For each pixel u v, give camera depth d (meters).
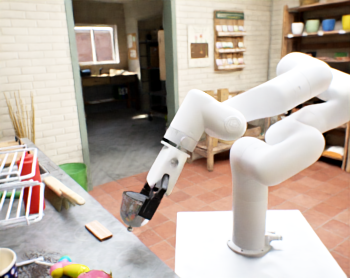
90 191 3.178
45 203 0.965
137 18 7.124
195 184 3.253
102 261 0.683
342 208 2.656
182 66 3.591
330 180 3.222
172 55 3.483
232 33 3.842
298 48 3.984
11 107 2.443
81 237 0.777
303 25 3.699
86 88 7.393
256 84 4.413
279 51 4.307
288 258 0.826
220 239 0.920
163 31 3.636
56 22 2.703
